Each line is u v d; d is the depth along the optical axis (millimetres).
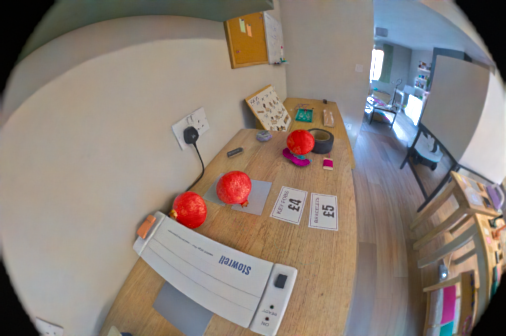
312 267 241
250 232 319
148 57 210
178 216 286
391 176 1419
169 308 170
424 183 1196
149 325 155
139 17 131
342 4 592
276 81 1138
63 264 86
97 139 170
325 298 191
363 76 1062
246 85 676
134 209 275
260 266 197
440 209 860
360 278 773
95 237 174
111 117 187
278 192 393
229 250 221
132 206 270
